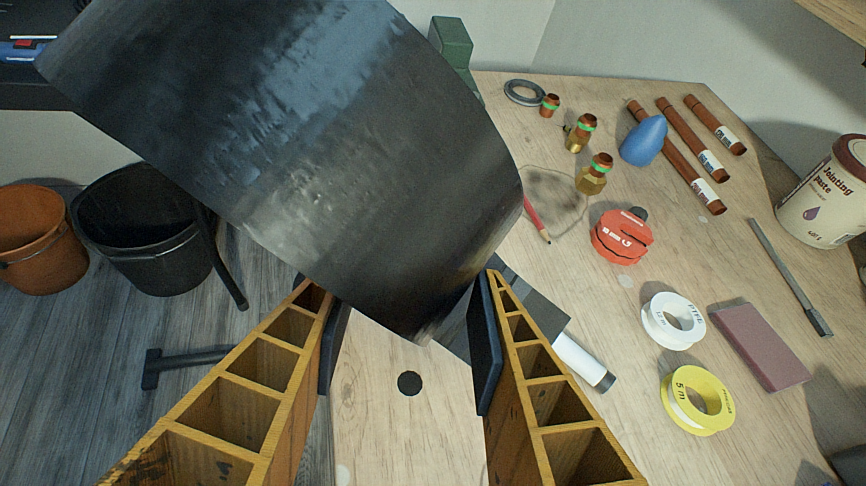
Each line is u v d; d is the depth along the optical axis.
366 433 0.280
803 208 0.469
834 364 0.382
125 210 1.167
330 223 0.057
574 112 0.572
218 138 0.053
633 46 0.849
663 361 0.353
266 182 0.054
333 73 0.056
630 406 0.324
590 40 0.977
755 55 0.620
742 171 0.552
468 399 0.306
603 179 0.459
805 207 0.467
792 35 0.571
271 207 0.054
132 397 1.022
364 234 0.059
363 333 0.324
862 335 0.409
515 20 1.125
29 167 1.185
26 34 0.636
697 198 0.500
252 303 1.224
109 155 1.204
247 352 0.067
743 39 0.635
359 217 0.059
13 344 1.050
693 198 0.499
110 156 1.207
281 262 1.325
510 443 0.068
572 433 0.063
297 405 0.062
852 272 0.465
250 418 0.062
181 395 1.043
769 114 0.604
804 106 0.561
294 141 0.054
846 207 0.436
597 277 0.398
